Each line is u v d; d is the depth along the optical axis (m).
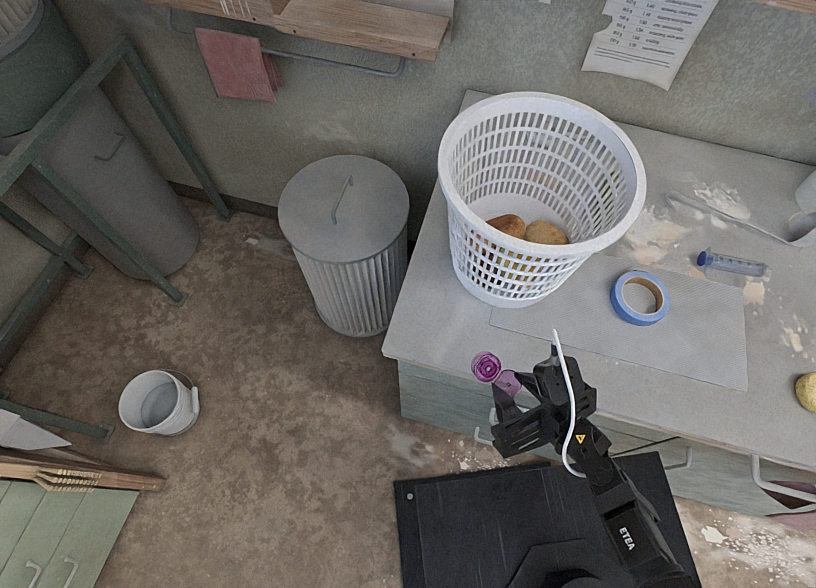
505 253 0.630
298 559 1.386
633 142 1.038
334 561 1.386
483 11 0.930
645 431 0.892
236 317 1.743
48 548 1.079
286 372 1.651
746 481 1.022
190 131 1.564
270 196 1.798
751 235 0.929
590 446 0.499
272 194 1.781
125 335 1.699
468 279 0.792
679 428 0.749
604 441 0.518
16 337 1.641
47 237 1.602
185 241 1.791
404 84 1.148
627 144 0.662
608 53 0.933
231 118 1.445
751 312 0.849
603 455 0.536
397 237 1.251
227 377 1.637
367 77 1.160
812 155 1.003
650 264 0.891
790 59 0.844
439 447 1.546
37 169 1.070
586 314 0.835
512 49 0.986
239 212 1.963
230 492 1.466
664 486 0.747
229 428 1.557
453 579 0.681
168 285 1.669
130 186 1.443
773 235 0.907
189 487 1.469
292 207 1.278
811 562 1.407
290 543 1.405
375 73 1.032
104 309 1.745
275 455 1.522
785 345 0.820
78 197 1.200
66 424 1.348
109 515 1.279
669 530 0.717
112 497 1.274
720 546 1.425
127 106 1.535
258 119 1.415
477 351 0.803
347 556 1.393
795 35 0.807
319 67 1.173
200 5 0.948
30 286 1.651
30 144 1.037
